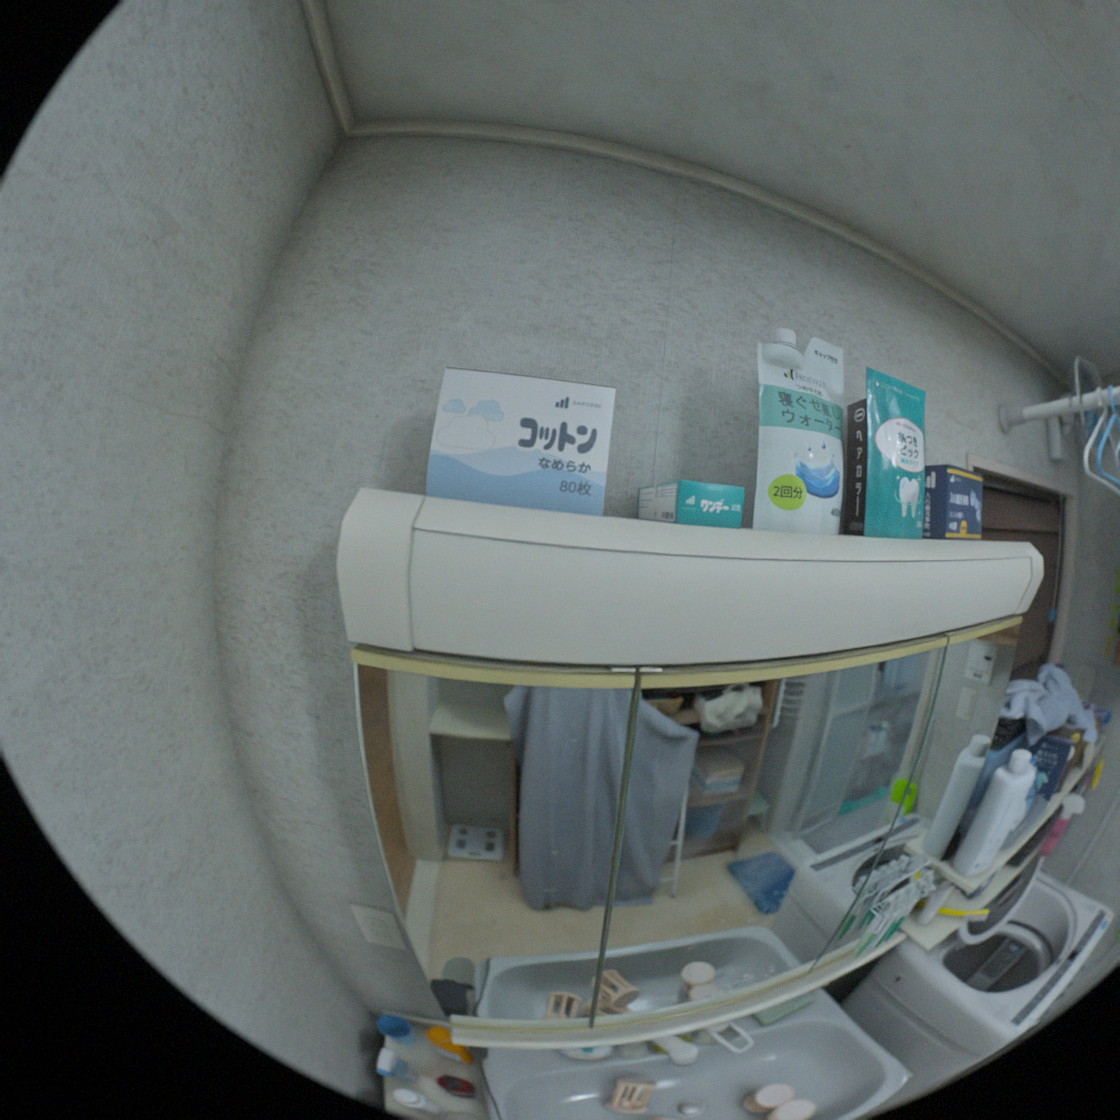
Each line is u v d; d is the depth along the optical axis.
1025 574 0.365
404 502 0.226
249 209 0.259
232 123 0.170
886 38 0.219
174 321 0.205
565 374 0.427
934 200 0.438
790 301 0.515
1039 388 0.735
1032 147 0.259
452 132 0.404
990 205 0.397
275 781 0.284
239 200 0.237
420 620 0.215
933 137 0.329
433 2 0.213
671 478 0.447
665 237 0.475
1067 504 0.793
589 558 0.237
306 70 0.222
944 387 0.595
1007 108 0.228
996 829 0.301
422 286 0.394
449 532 0.218
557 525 0.246
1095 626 0.655
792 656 0.314
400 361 0.383
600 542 0.243
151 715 0.153
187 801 0.152
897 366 0.562
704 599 0.249
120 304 0.131
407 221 0.393
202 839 0.142
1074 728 0.422
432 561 0.212
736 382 0.479
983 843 0.303
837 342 0.530
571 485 0.306
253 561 0.319
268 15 0.110
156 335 0.185
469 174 0.416
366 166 0.380
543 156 0.443
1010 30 0.125
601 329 0.442
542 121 0.422
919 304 0.600
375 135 0.382
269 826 0.263
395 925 0.277
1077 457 0.802
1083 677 0.637
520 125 0.427
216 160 0.177
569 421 0.311
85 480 0.119
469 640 0.224
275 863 0.248
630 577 0.241
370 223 0.380
